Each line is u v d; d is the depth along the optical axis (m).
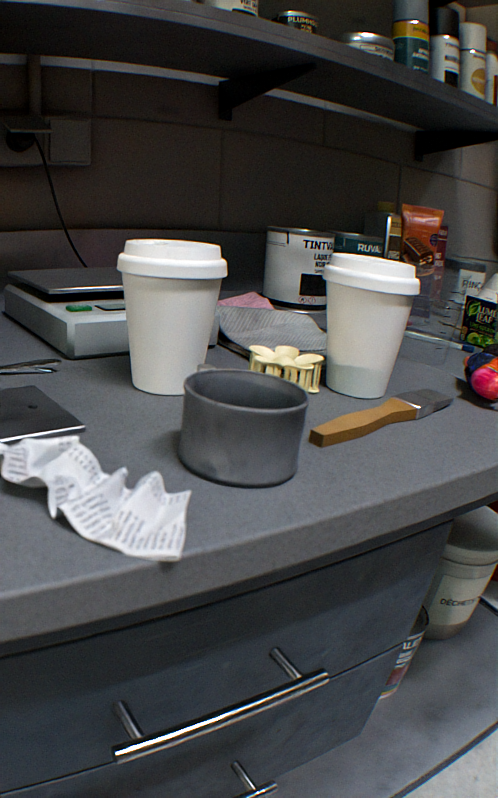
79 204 0.873
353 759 0.847
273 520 0.299
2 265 0.862
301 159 0.952
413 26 0.692
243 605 0.361
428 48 0.711
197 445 0.342
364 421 0.401
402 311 0.431
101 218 0.894
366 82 0.689
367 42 0.662
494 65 0.790
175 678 0.372
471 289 1.055
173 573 0.277
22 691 0.329
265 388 0.375
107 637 0.331
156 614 0.330
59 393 0.486
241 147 0.909
